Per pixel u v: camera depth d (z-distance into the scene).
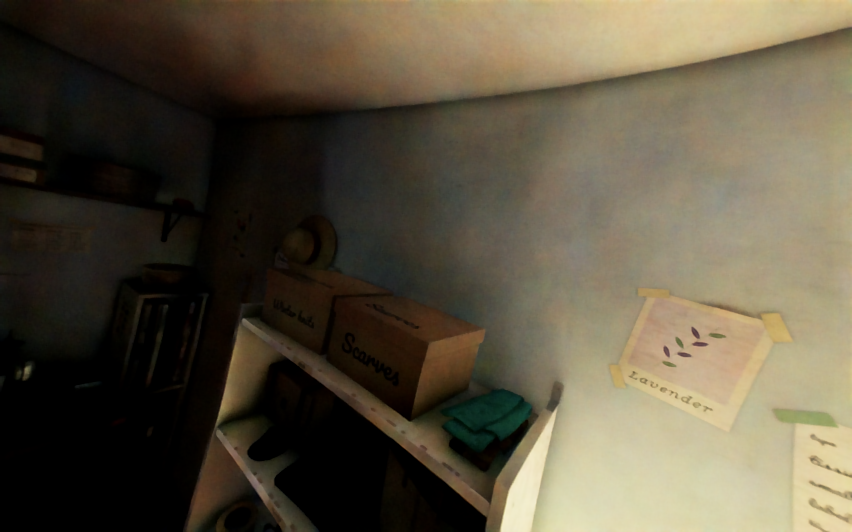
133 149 1.863
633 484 0.696
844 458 0.565
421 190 1.079
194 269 2.052
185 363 2.053
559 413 0.779
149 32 1.153
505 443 0.596
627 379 0.704
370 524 0.790
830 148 0.587
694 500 0.648
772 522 0.601
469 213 0.961
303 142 1.530
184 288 1.942
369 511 0.821
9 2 1.314
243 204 1.857
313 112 1.470
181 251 2.131
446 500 0.792
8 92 1.578
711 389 0.635
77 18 1.241
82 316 1.881
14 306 1.717
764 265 0.609
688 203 0.668
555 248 0.806
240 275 1.822
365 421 1.109
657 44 0.652
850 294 0.566
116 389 1.801
